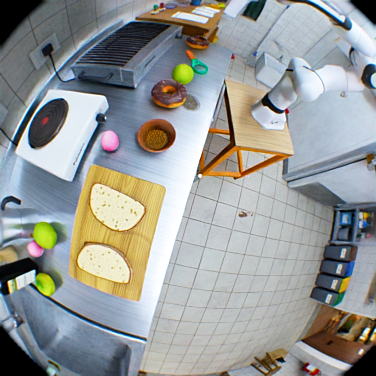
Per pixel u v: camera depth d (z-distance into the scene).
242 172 1.263
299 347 1.099
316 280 1.507
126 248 0.306
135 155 0.365
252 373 0.840
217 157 0.866
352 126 0.707
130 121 0.375
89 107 0.293
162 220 0.356
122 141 0.362
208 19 0.568
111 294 0.274
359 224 1.252
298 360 0.844
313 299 1.475
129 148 0.364
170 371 0.845
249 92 0.745
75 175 0.318
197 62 0.462
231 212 1.364
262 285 1.319
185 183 0.383
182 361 0.933
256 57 1.774
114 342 0.429
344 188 1.059
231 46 1.718
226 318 1.170
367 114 0.530
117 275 0.277
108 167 0.344
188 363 0.936
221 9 0.689
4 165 0.195
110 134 0.301
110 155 0.350
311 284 1.493
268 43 1.425
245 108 0.710
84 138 0.297
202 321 1.115
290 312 1.347
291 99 0.513
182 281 1.161
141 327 0.284
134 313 0.291
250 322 1.211
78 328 0.389
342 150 0.818
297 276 1.445
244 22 1.204
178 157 0.390
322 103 1.066
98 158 0.340
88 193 0.304
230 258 1.291
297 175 1.381
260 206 1.446
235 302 1.224
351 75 0.235
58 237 0.278
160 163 0.377
